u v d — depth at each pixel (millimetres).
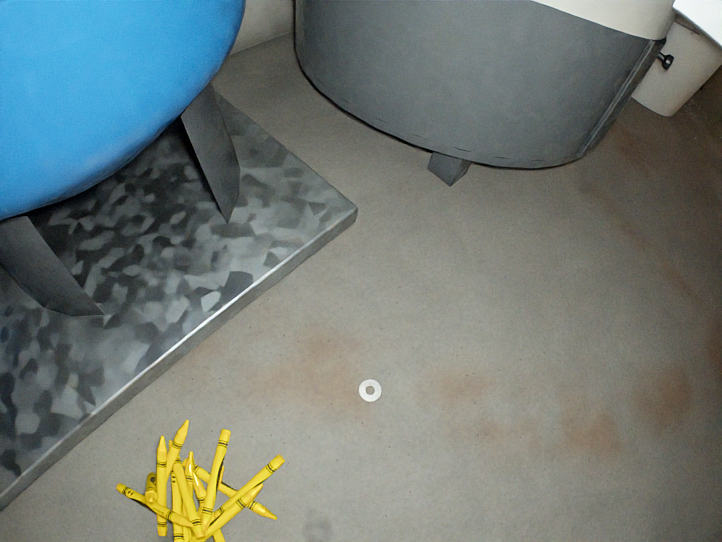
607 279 415
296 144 468
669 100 633
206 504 237
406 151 482
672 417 328
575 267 418
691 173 582
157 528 241
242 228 342
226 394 308
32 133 118
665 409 333
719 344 384
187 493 240
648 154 579
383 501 277
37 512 220
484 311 376
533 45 269
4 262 221
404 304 371
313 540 255
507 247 421
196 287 307
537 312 381
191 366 316
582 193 488
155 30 137
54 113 120
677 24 488
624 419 326
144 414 288
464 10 261
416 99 352
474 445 306
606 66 282
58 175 145
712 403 338
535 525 270
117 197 346
